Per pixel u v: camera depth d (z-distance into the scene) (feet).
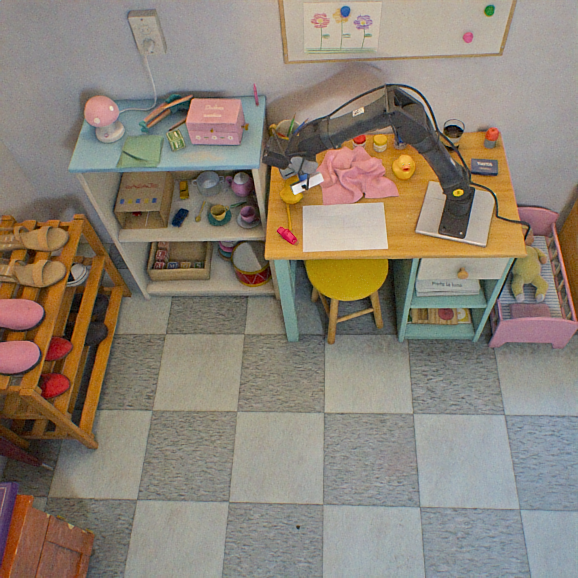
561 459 6.023
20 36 5.277
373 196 5.628
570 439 6.125
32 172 6.832
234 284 7.227
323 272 6.186
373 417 6.409
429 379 6.597
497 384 6.506
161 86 5.693
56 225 6.103
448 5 4.814
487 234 5.246
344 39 5.120
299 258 5.347
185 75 5.570
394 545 5.705
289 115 5.941
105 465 6.343
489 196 5.477
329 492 6.018
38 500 6.195
